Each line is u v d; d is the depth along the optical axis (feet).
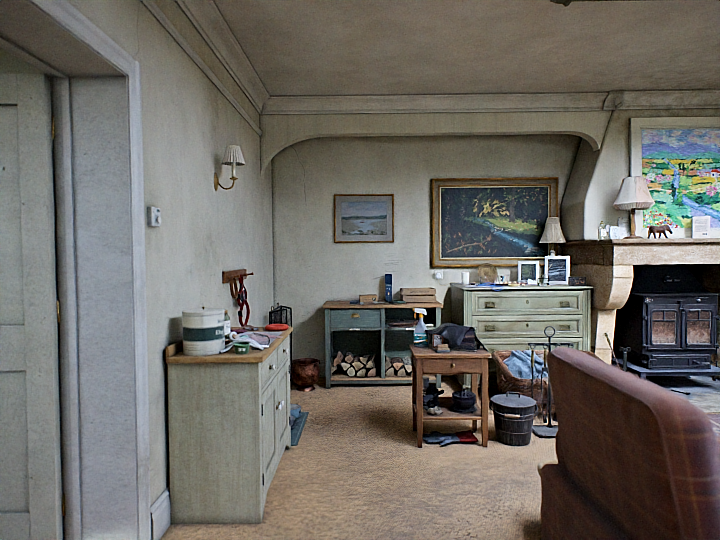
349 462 9.459
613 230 13.430
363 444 10.350
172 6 7.759
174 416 7.291
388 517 7.470
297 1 8.689
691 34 10.175
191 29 8.606
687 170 13.956
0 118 6.132
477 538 6.899
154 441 6.952
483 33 10.014
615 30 9.948
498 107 14.049
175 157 7.815
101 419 6.367
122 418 6.365
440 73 12.196
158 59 7.206
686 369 14.005
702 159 13.957
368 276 16.046
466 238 15.929
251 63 11.459
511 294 13.725
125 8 6.224
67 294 6.319
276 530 7.146
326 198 15.974
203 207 9.148
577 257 14.776
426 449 10.056
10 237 6.180
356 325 14.688
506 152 15.901
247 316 11.665
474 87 13.244
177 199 7.881
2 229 6.174
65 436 6.376
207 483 7.320
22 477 6.276
